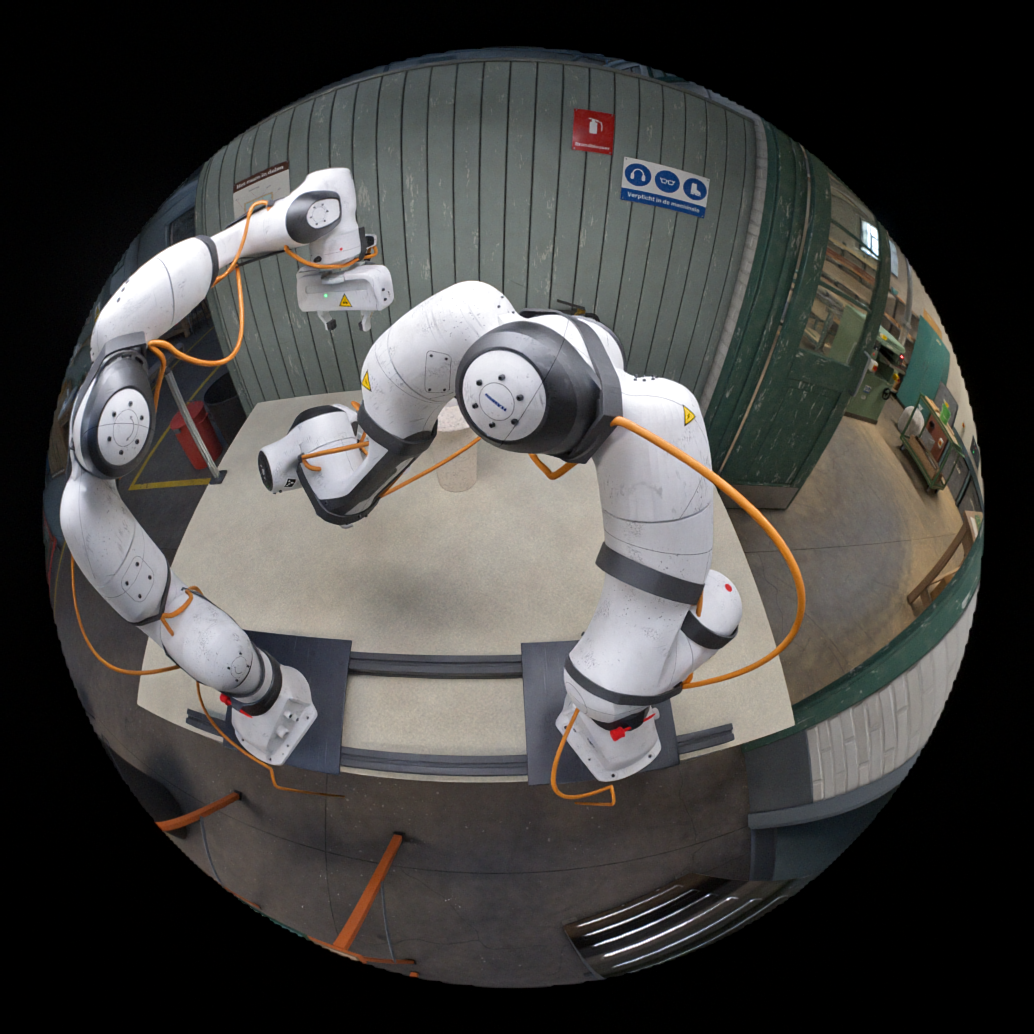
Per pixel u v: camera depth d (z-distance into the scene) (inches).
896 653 23.64
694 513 12.58
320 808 43.74
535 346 10.20
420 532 40.15
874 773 20.13
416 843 42.25
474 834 43.97
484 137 36.06
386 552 38.45
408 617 34.16
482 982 20.39
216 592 33.96
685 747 25.49
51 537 57.72
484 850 42.31
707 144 32.86
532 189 43.44
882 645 59.48
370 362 15.50
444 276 54.28
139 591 11.39
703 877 32.44
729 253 48.59
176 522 77.07
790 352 52.59
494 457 47.44
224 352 58.35
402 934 29.76
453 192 43.38
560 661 30.23
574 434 11.45
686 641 15.66
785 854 34.61
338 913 30.39
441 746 27.09
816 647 61.72
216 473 43.56
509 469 46.21
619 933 24.09
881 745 21.42
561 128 34.82
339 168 15.12
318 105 23.80
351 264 21.25
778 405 62.05
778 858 34.53
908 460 109.08
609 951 19.05
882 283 35.52
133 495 82.68
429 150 37.16
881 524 83.72
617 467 12.75
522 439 11.49
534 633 33.67
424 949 27.70
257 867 32.43
